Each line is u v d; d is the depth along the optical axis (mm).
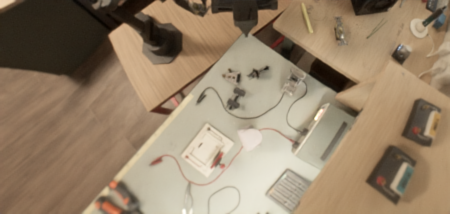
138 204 541
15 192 1050
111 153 1167
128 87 1416
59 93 1320
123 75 1456
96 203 518
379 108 376
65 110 1267
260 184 605
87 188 1067
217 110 730
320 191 298
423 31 785
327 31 781
